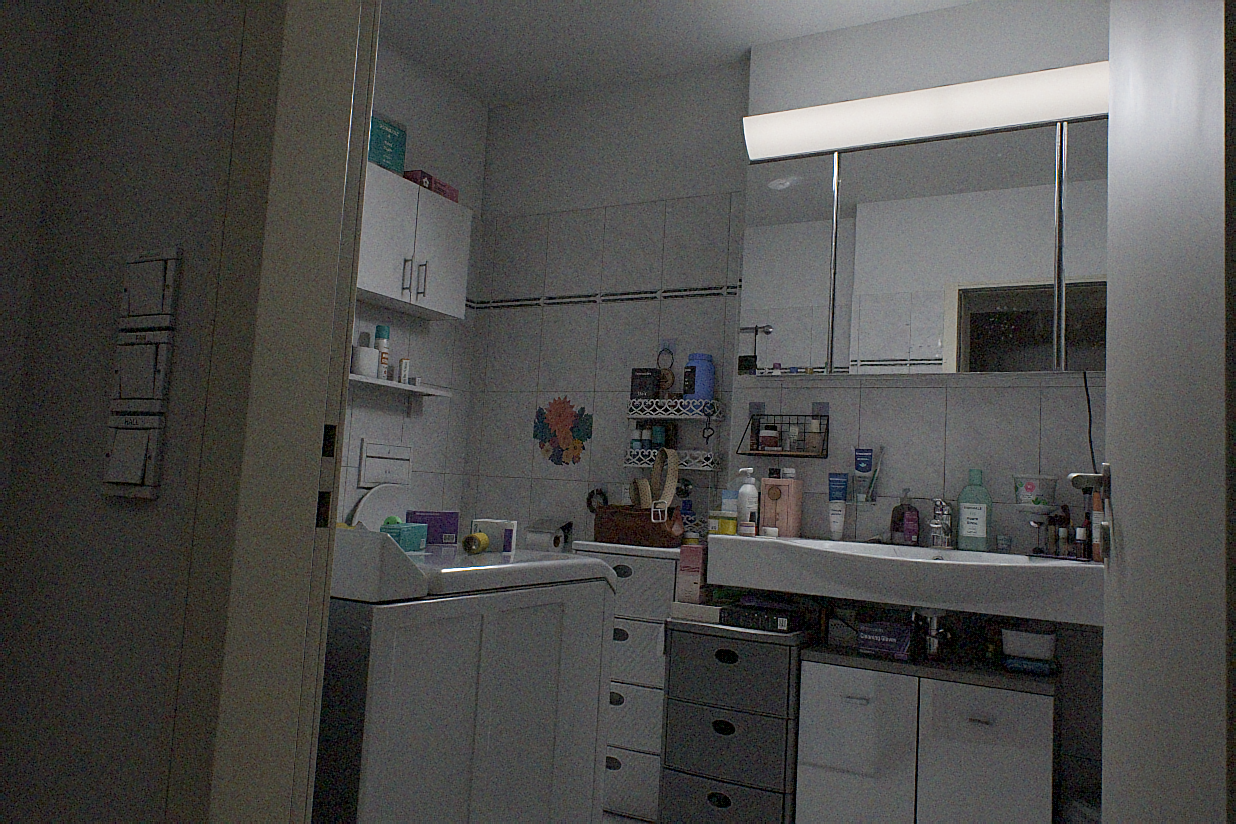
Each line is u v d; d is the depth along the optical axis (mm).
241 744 867
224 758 850
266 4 921
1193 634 707
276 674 901
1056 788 2301
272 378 895
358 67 1012
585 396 3401
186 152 974
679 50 3198
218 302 907
